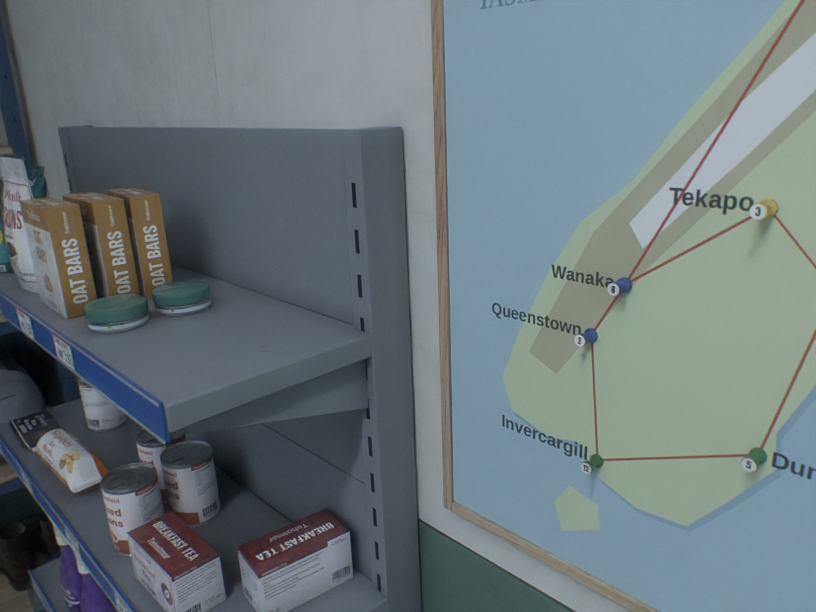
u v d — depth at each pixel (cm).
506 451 70.0
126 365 67.2
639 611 61.7
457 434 75.0
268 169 82.1
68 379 184.9
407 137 70.7
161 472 104.8
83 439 128.5
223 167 90.1
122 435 129.5
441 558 84.8
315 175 75.3
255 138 82.5
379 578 84.7
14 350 221.4
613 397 58.6
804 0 41.0
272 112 87.9
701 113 47.2
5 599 195.3
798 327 46.0
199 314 82.6
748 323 48.4
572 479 64.3
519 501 70.4
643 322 54.6
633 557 61.2
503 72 58.6
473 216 65.3
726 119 46.1
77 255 81.8
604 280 56.3
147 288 89.3
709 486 53.9
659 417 55.7
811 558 49.2
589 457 62.1
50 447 113.7
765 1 42.6
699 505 55.0
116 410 131.5
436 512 83.2
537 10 54.7
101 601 122.4
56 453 111.7
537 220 59.9
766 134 44.5
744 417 50.4
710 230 48.8
